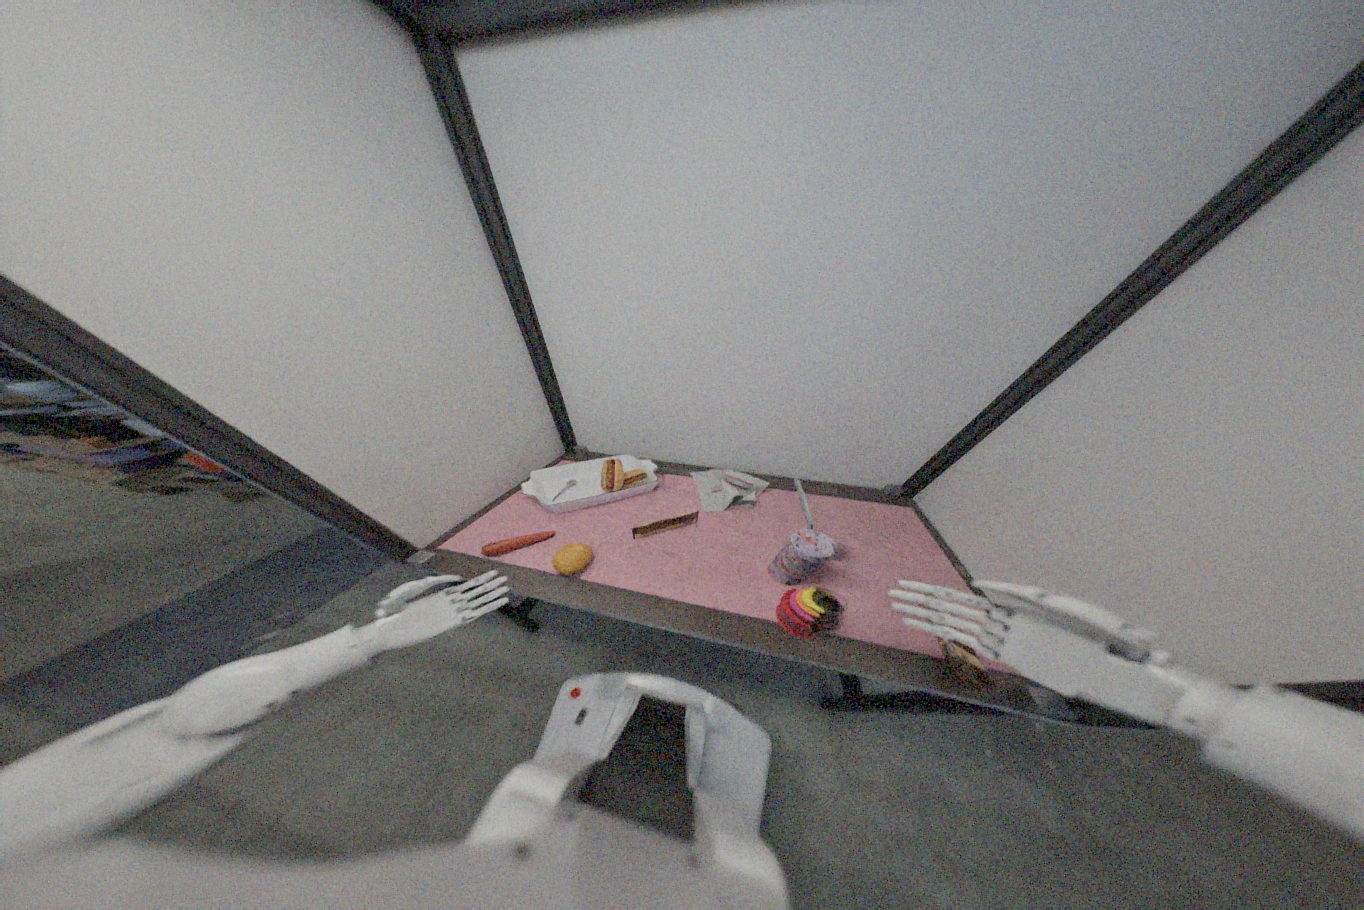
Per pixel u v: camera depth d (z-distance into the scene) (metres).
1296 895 0.656
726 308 0.613
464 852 0.086
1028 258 0.461
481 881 0.075
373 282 0.442
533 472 0.840
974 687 0.407
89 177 0.250
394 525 0.567
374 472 0.511
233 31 0.291
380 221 0.431
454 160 0.498
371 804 0.739
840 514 0.784
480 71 0.440
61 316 0.238
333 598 1.248
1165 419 0.393
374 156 0.407
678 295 0.615
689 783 0.347
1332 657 0.253
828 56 0.366
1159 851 0.706
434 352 0.551
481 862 0.084
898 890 0.648
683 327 0.663
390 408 0.507
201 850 0.671
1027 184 0.407
